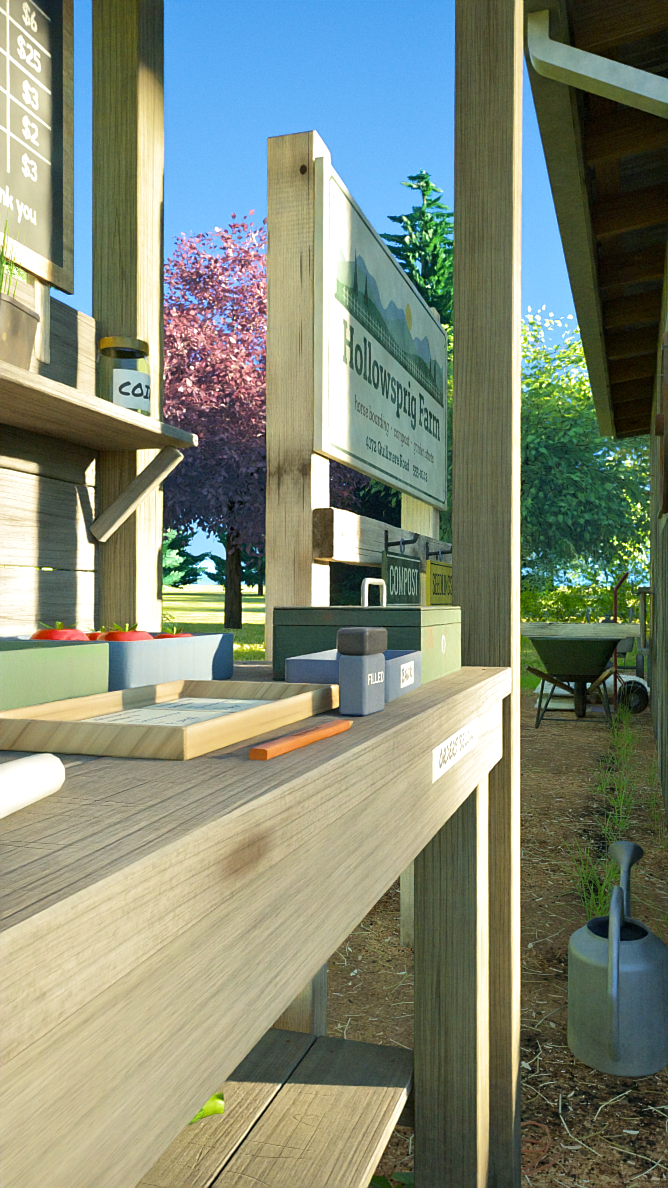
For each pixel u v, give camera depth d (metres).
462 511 1.378
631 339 5.613
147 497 1.573
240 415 25.357
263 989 0.475
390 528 1.954
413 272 30.787
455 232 1.386
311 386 1.608
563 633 6.995
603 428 8.144
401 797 0.756
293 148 1.622
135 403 1.417
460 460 1.380
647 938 1.961
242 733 0.628
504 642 1.357
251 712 0.642
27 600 1.378
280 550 1.621
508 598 1.356
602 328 5.023
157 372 1.607
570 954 1.992
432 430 2.449
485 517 1.367
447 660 1.197
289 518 1.616
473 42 1.382
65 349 1.471
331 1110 1.197
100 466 1.564
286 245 1.623
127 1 1.558
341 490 27.905
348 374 1.730
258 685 0.854
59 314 1.457
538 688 8.153
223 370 27.978
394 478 2.062
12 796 0.400
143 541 1.561
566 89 2.781
